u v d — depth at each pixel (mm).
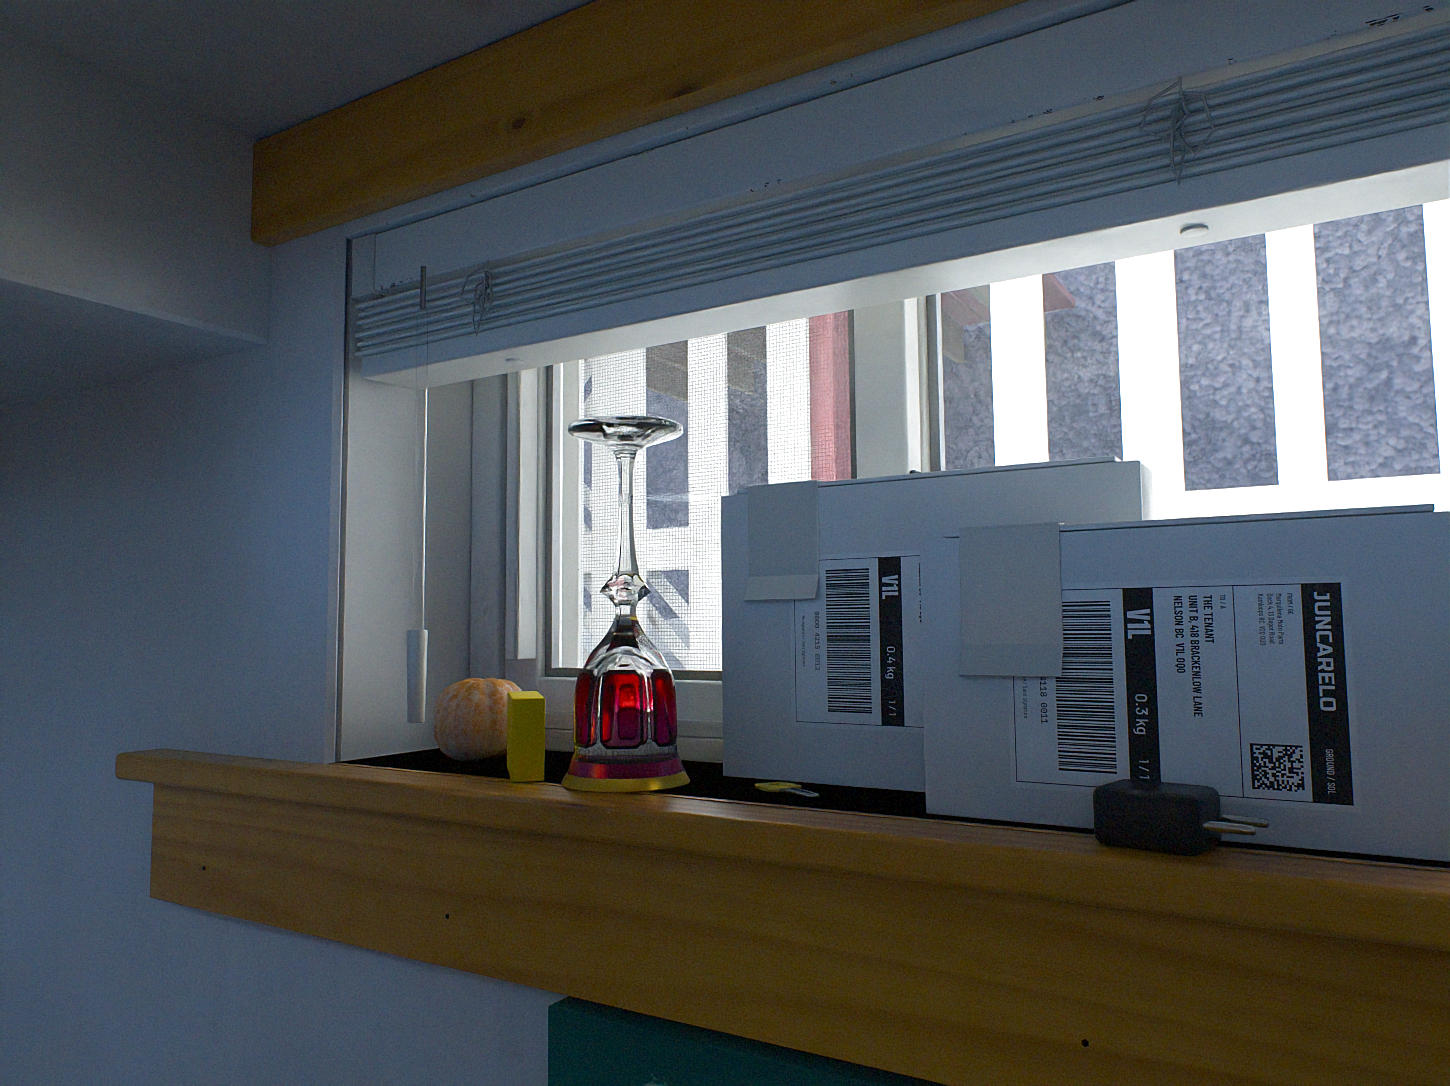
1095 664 465
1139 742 453
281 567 755
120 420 886
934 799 501
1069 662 471
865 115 533
